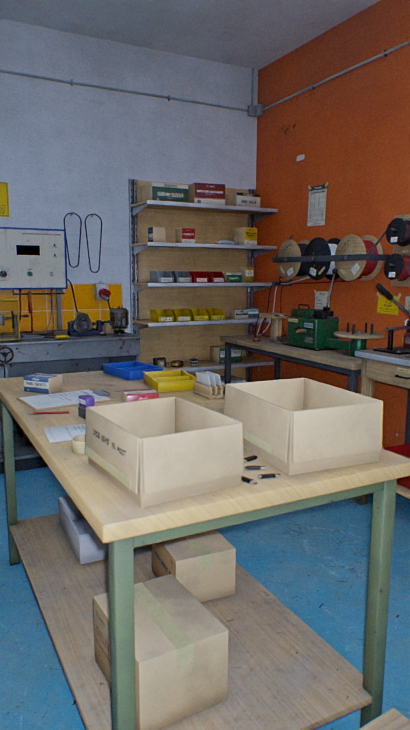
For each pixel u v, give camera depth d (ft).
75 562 7.121
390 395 12.122
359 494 4.462
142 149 14.490
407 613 7.137
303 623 5.906
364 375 10.135
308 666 5.260
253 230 15.356
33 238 12.947
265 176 15.716
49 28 13.059
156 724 4.496
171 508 3.615
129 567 3.598
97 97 13.783
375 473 4.362
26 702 5.625
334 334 11.305
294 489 4.009
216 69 15.105
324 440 4.275
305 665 5.273
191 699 4.642
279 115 14.944
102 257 14.420
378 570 4.712
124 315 12.628
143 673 4.362
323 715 4.677
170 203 13.718
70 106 13.523
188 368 14.608
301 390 5.476
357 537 9.188
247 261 16.348
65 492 10.996
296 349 12.217
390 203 11.747
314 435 4.233
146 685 4.393
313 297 14.211
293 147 14.508
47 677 5.973
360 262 11.792
